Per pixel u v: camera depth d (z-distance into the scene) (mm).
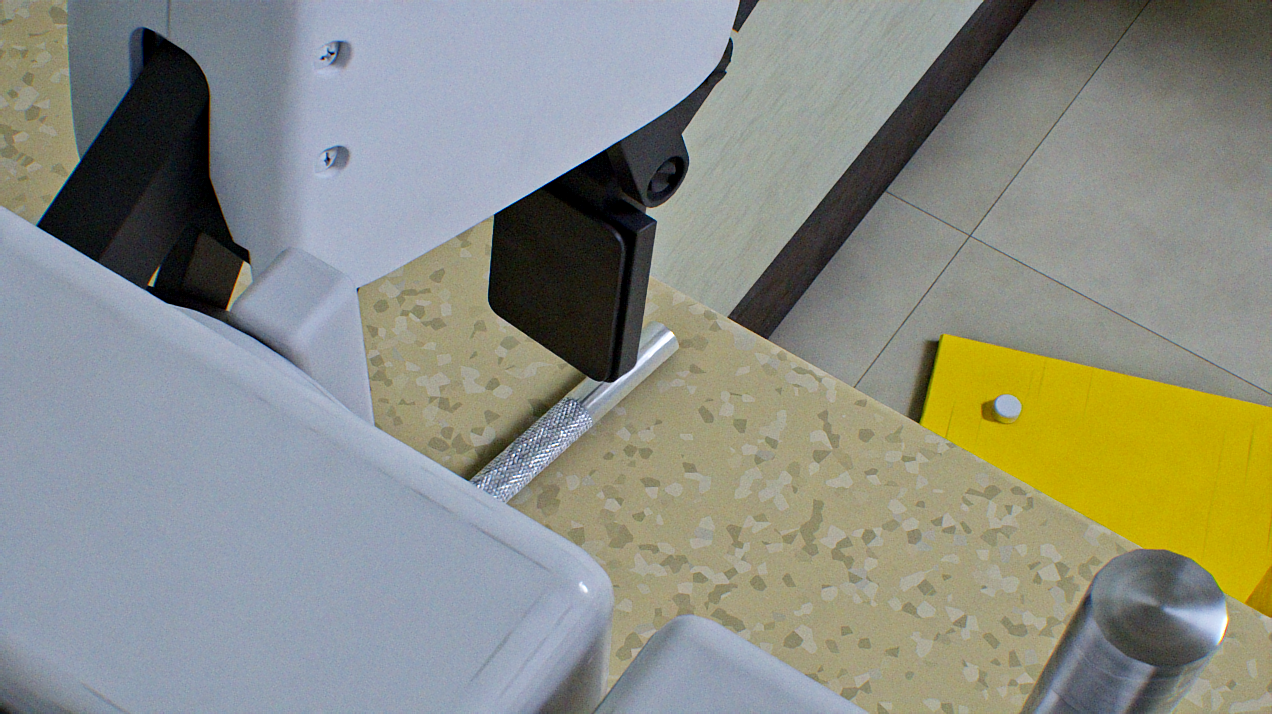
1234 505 1460
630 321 417
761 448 460
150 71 316
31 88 497
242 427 158
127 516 154
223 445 157
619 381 458
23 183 485
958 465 459
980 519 453
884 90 1441
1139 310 1544
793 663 437
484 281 477
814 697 150
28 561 152
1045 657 439
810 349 1521
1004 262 1559
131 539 153
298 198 314
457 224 347
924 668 438
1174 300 1548
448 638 151
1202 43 1656
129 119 316
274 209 315
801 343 1523
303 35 296
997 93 1629
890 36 1377
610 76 351
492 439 459
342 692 148
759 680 150
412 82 314
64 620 150
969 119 1617
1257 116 1626
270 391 160
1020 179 1593
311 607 151
